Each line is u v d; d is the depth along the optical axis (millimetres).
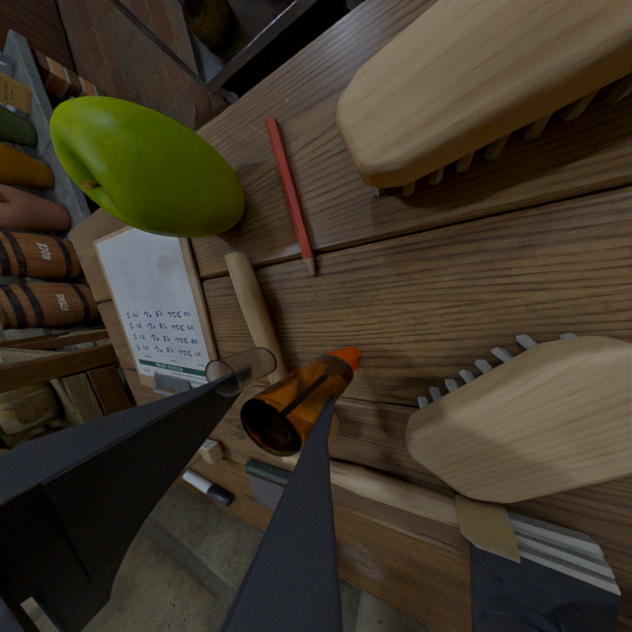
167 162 105
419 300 132
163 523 334
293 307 177
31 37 1368
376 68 78
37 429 525
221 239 195
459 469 102
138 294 278
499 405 87
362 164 89
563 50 59
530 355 90
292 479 54
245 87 1013
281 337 191
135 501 70
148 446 67
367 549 210
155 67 1225
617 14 54
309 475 55
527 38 61
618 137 85
